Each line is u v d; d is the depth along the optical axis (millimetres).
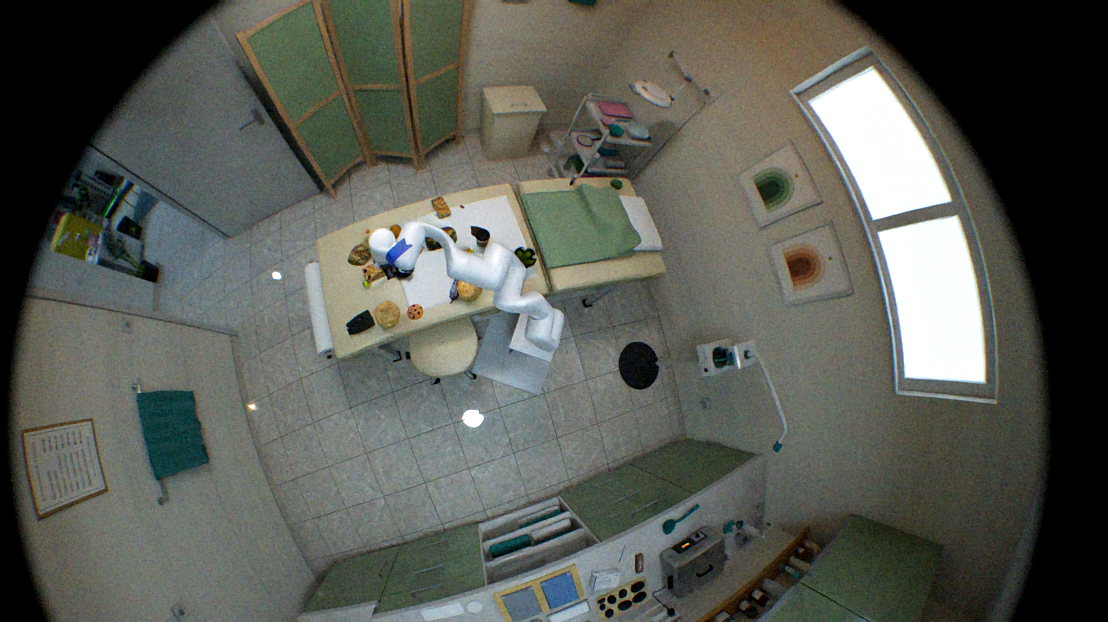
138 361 562
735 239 1170
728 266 1307
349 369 1779
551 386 2082
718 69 536
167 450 707
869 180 340
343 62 537
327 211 1569
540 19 612
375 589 1368
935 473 381
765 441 1457
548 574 1239
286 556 1547
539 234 1259
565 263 1304
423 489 1973
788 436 1270
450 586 1300
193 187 618
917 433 479
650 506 1495
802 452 1186
